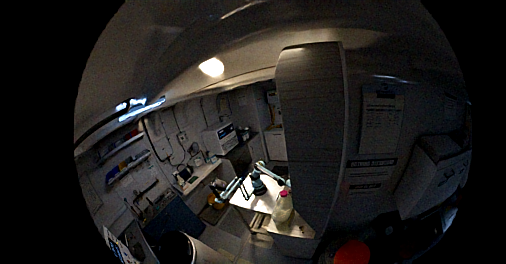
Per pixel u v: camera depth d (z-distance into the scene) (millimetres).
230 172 2000
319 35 224
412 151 353
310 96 267
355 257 370
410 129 336
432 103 219
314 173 351
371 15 67
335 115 265
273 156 3048
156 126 1113
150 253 289
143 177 904
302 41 271
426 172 217
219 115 2395
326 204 393
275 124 3218
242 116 2776
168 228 843
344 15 85
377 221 568
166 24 68
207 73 440
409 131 341
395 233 381
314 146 316
